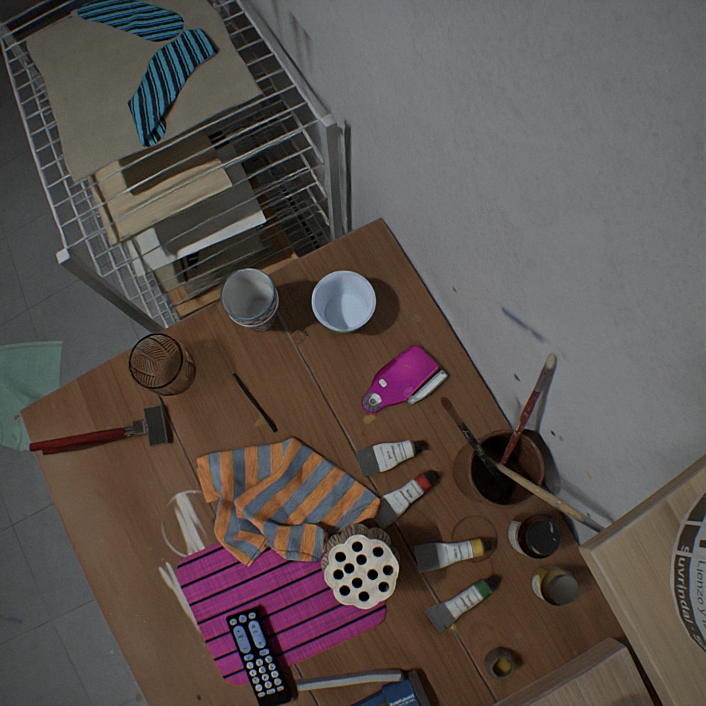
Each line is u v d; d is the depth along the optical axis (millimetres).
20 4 1918
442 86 480
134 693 1392
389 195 795
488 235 558
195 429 796
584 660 678
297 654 710
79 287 1716
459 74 441
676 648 244
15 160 1857
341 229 1120
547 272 481
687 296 320
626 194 329
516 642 710
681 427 390
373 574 732
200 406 805
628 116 291
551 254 459
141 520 763
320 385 811
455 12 393
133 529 759
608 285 400
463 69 431
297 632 719
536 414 679
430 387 797
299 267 859
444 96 487
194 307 1232
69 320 1687
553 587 662
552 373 576
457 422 591
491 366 754
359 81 662
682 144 264
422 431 791
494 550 745
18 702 1376
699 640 230
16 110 1921
